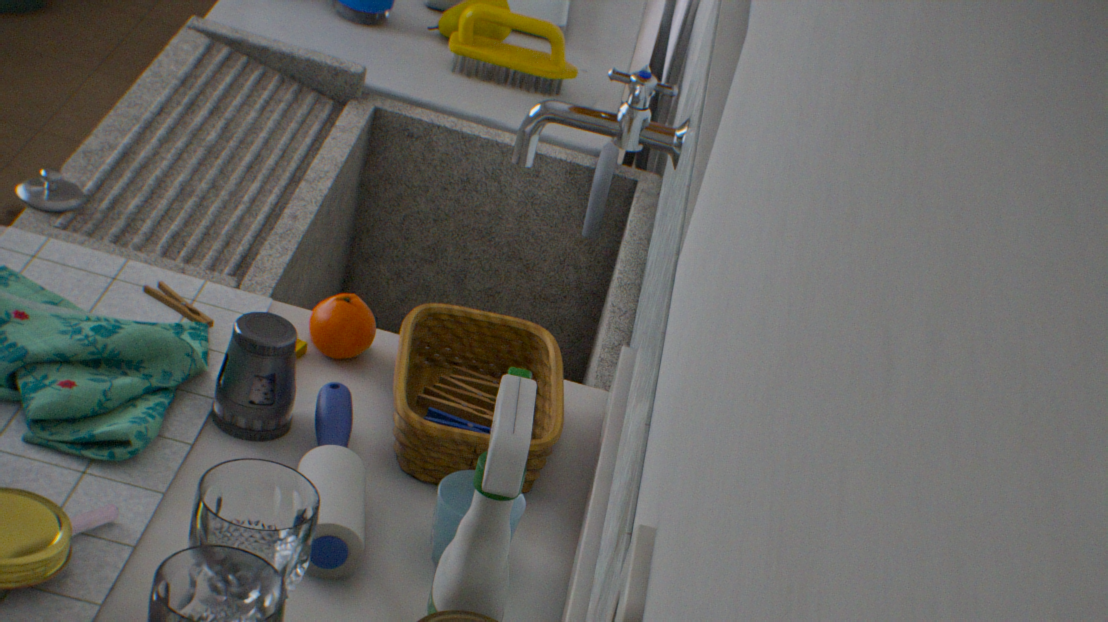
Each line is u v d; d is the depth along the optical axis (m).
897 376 0.410
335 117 2.156
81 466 1.412
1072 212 0.300
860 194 0.544
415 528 1.456
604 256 2.256
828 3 0.797
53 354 1.456
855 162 0.574
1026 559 0.273
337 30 2.332
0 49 3.971
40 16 4.148
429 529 1.459
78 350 1.466
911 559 0.348
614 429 1.549
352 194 2.189
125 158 1.882
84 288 1.613
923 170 0.449
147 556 1.351
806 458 0.511
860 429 0.439
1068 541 0.255
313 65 2.165
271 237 1.874
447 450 1.482
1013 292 0.325
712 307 0.985
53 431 1.429
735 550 0.613
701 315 1.049
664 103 2.882
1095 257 0.280
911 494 0.363
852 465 0.437
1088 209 0.291
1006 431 0.304
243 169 1.965
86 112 3.840
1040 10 0.367
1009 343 0.317
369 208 2.255
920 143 0.464
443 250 2.275
